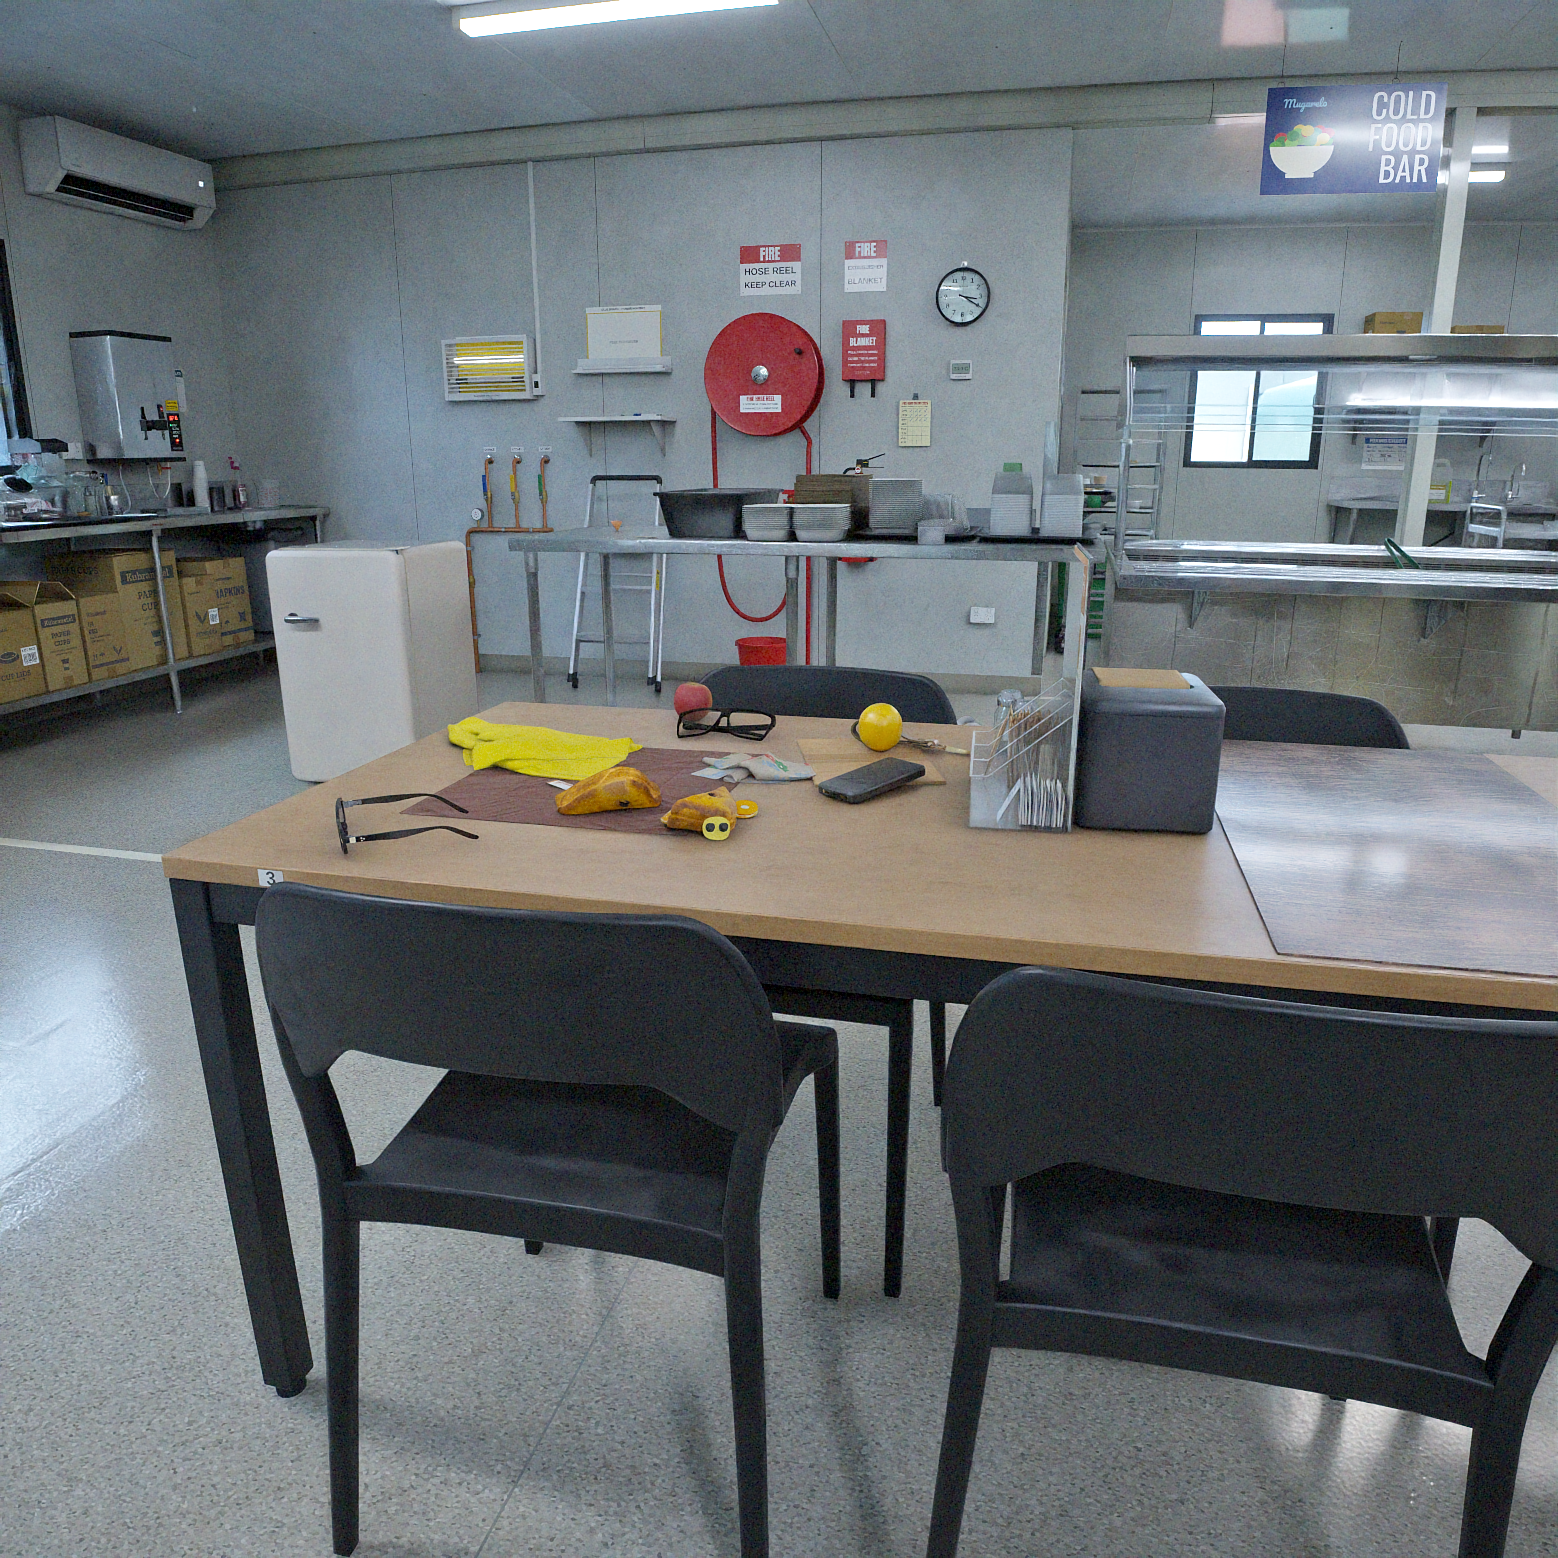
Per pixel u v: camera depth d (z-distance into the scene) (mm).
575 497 5780
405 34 4025
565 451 5724
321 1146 1066
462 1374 1416
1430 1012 909
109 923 2810
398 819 1283
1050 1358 1444
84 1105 2005
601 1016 901
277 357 5959
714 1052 923
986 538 3255
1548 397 7139
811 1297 1556
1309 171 4223
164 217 5386
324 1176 1076
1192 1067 750
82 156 4749
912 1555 1174
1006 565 5360
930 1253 1644
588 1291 1566
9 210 4668
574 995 893
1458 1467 1262
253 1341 1463
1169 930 979
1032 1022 795
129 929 2775
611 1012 899
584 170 5307
